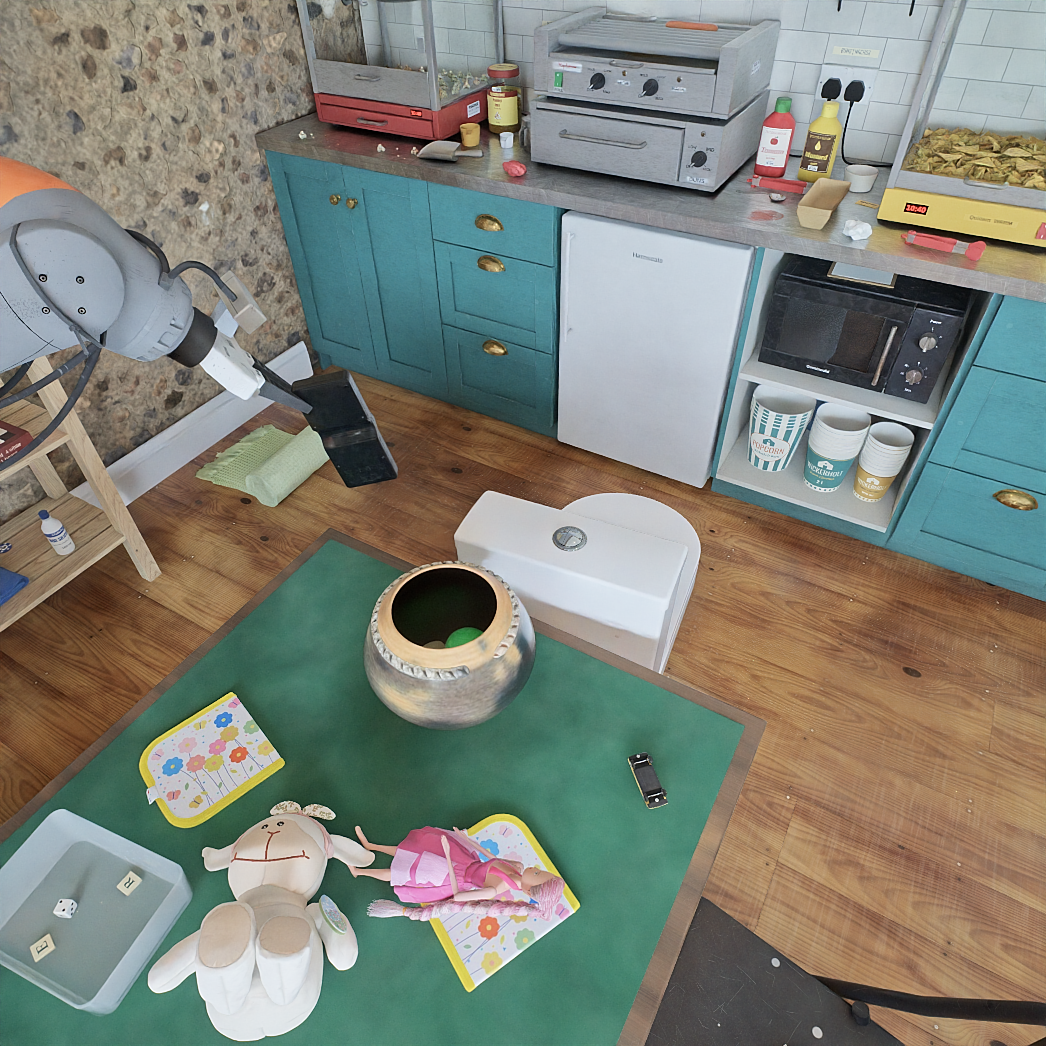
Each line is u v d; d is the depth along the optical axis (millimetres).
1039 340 1640
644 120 1912
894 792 1697
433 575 1044
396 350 2757
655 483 2508
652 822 911
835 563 2223
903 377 1935
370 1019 766
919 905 1520
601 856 882
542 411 2554
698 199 1932
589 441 2543
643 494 2468
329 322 2856
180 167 2278
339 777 963
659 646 1209
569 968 796
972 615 2068
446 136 2303
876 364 1951
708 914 1096
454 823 915
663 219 1886
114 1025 766
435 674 879
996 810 1662
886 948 1463
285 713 1034
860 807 1673
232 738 999
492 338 2467
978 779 1716
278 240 2708
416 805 933
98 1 1926
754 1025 994
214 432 2702
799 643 2009
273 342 2858
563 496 2469
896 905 1521
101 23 1947
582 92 1969
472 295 2406
